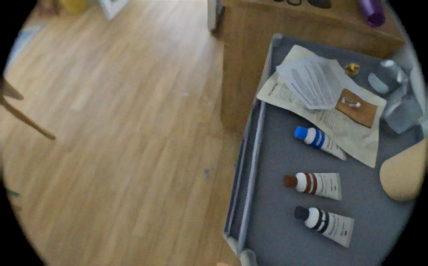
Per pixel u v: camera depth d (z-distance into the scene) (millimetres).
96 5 2116
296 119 414
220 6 1824
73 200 1072
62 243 953
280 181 352
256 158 351
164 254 949
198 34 1766
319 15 497
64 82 1521
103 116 1351
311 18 512
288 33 585
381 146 381
